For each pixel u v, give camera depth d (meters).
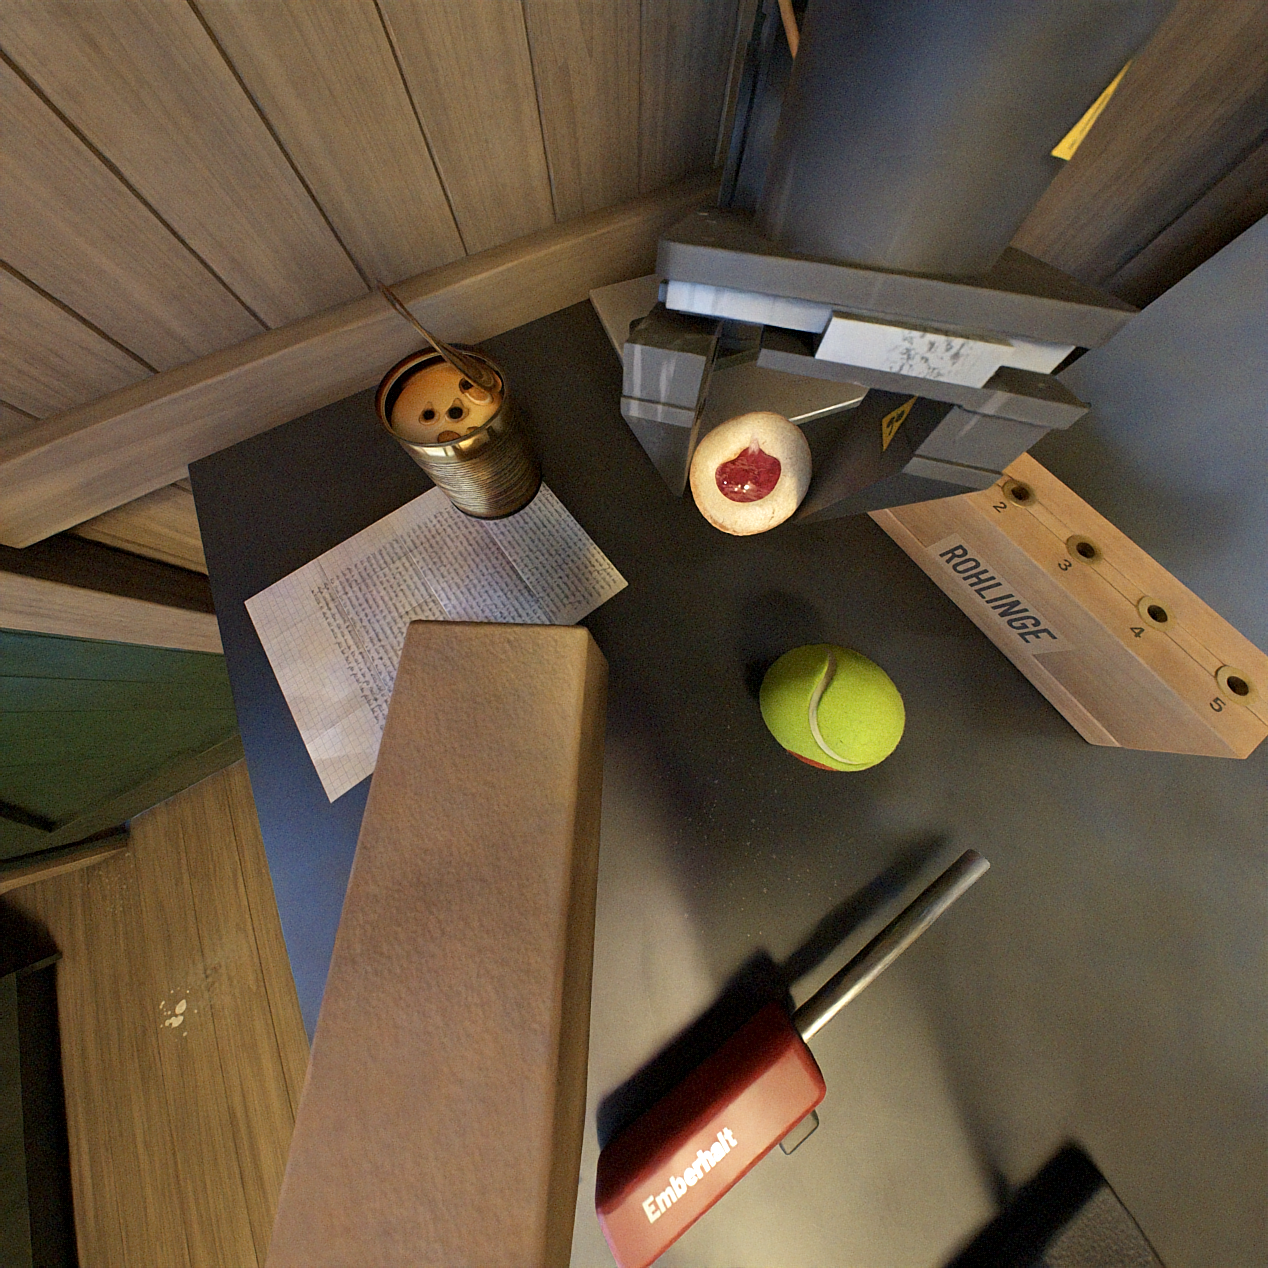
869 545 0.239
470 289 0.295
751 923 0.175
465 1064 0.076
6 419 0.241
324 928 0.176
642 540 0.243
